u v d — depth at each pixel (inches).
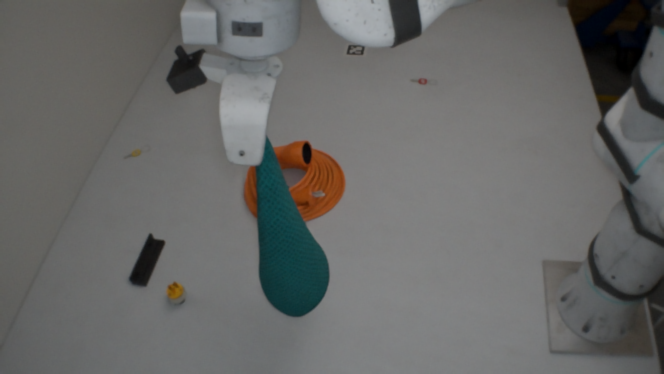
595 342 35.74
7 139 39.04
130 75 57.58
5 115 38.57
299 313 35.69
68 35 45.61
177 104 56.99
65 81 45.97
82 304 41.39
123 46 55.44
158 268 43.26
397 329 38.34
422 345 37.37
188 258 43.72
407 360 36.73
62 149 46.47
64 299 41.79
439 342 37.41
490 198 45.48
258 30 19.45
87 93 49.68
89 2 48.20
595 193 44.93
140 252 43.37
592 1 107.45
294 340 38.36
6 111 38.64
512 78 55.77
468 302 39.28
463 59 58.43
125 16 55.11
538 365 35.56
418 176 47.70
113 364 37.82
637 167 26.50
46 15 42.16
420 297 39.89
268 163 26.74
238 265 42.95
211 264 43.18
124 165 51.50
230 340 38.67
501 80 55.66
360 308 39.68
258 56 20.31
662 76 22.91
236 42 19.82
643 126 25.61
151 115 56.17
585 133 49.75
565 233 42.51
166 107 56.82
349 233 44.23
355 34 14.96
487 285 40.07
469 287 40.09
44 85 43.04
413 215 44.93
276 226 29.13
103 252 44.70
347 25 14.70
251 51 20.07
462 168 47.94
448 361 36.42
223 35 19.82
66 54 45.66
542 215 43.88
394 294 40.23
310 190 43.79
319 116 53.84
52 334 39.69
